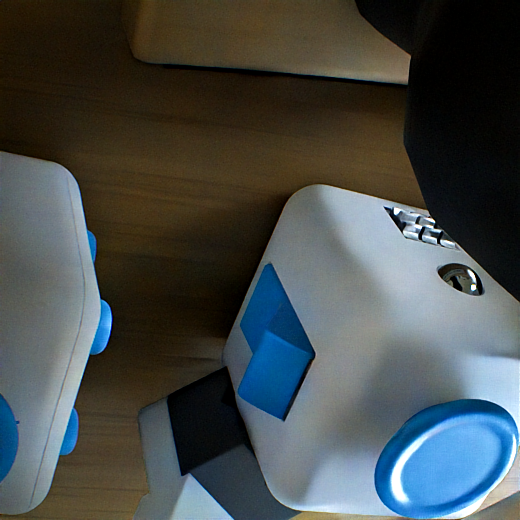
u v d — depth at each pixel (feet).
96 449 0.475
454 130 0.209
